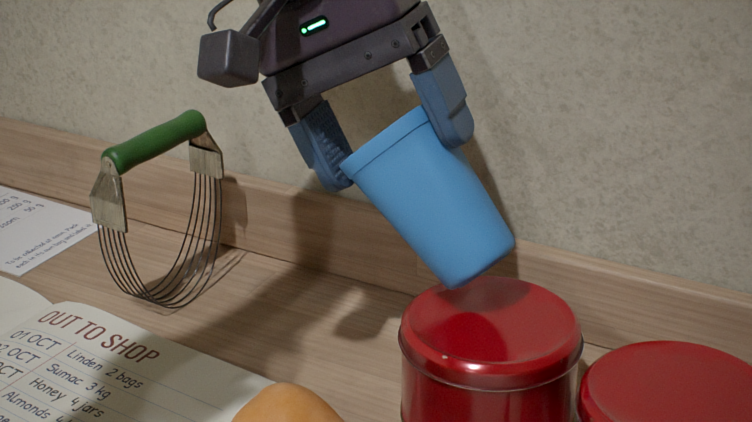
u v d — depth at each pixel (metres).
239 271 0.900
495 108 0.785
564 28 0.738
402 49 0.654
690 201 0.745
